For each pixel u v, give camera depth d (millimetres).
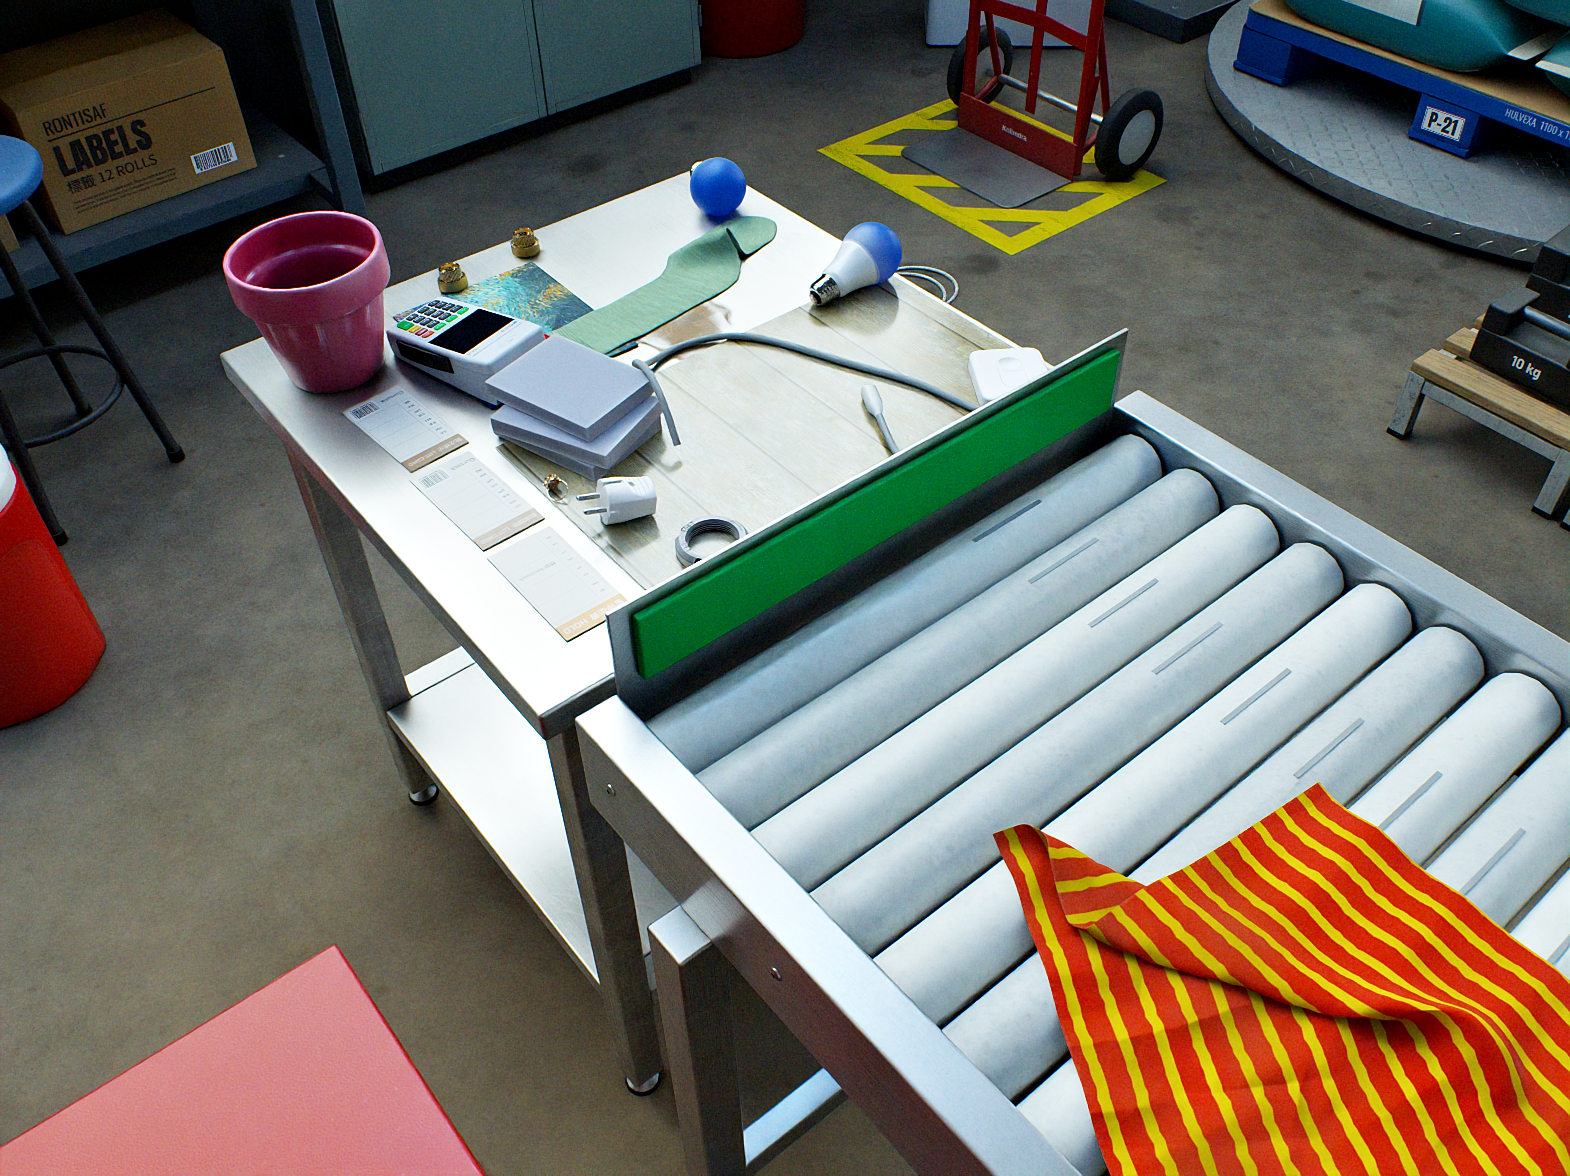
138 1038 1519
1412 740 918
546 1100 1461
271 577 2075
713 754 918
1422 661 942
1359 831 838
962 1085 712
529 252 1396
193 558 2110
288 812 1749
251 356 1280
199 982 1571
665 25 3168
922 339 1271
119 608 2031
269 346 1208
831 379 1227
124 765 1810
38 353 2236
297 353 1187
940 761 894
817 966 765
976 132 3102
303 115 3092
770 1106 1452
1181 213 2841
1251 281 2641
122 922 1631
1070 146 2894
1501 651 943
